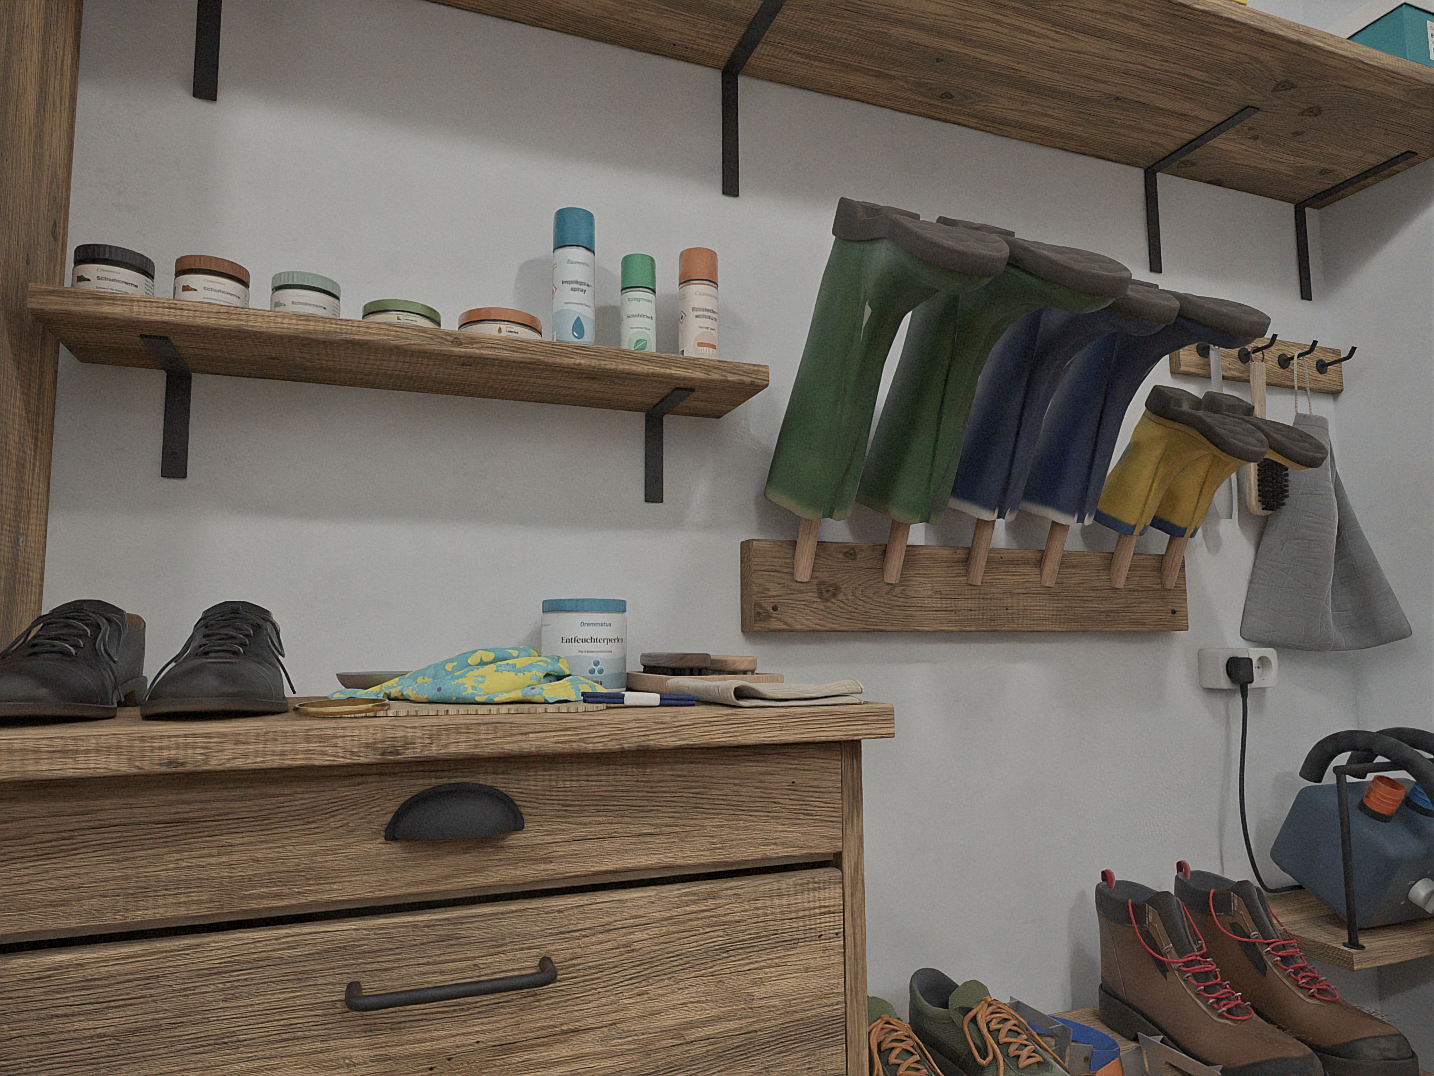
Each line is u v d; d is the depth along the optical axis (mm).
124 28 1007
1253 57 1247
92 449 957
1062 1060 1064
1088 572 1360
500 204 1140
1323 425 1506
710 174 1249
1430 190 1515
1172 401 1258
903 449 1142
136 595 959
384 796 685
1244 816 1379
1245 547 1544
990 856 1303
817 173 1311
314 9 1082
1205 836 1450
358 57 1095
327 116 1075
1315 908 1408
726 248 1247
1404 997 1515
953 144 1405
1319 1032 1085
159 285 995
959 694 1311
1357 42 1368
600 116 1200
